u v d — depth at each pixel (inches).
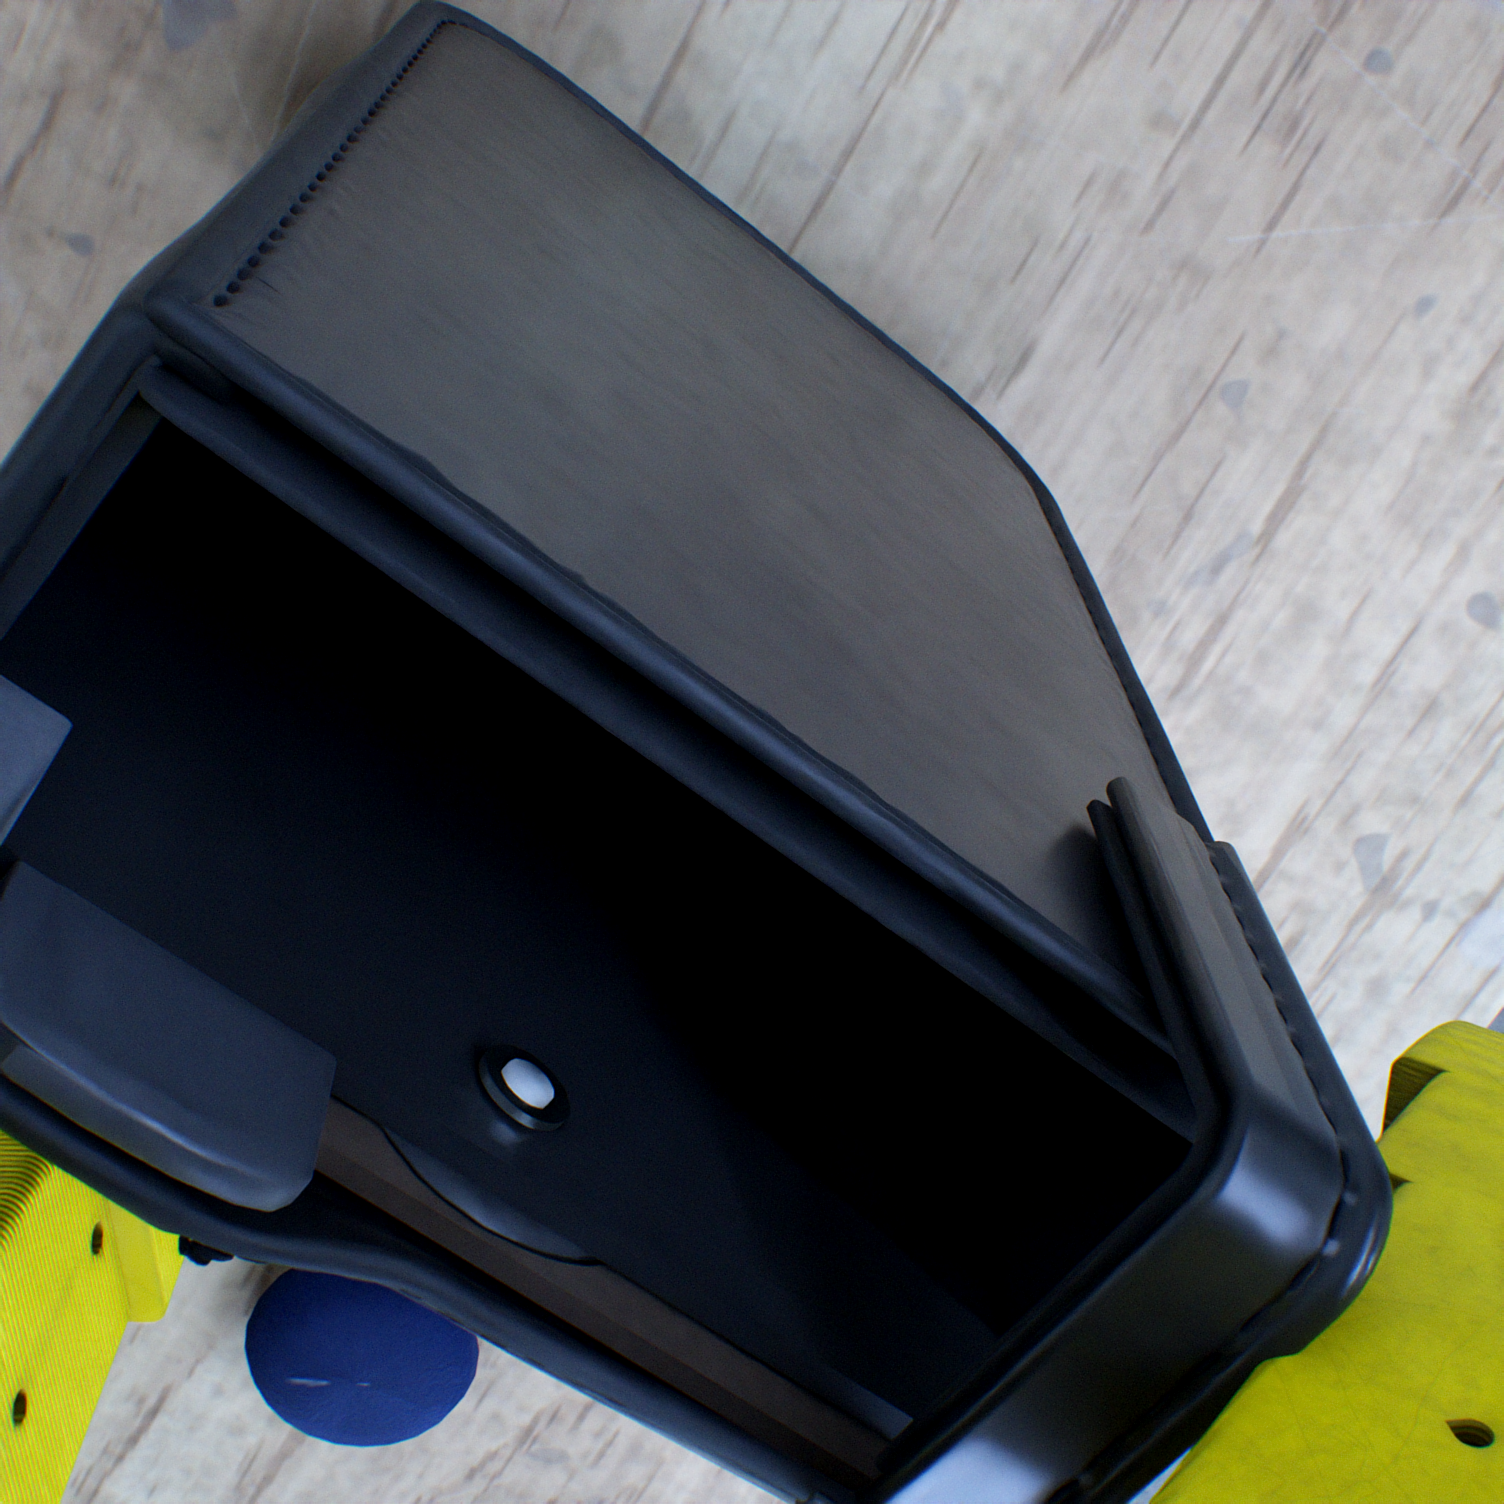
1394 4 6.89
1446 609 7.74
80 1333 4.03
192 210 7.04
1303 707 7.88
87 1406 4.07
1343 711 7.90
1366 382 7.39
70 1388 3.98
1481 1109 3.97
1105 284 7.23
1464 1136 3.89
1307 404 7.42
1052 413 7.40
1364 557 7.65
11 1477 3.72
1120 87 6.97
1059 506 7.54
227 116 6.93
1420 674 7.84
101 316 7.18
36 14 6.78
